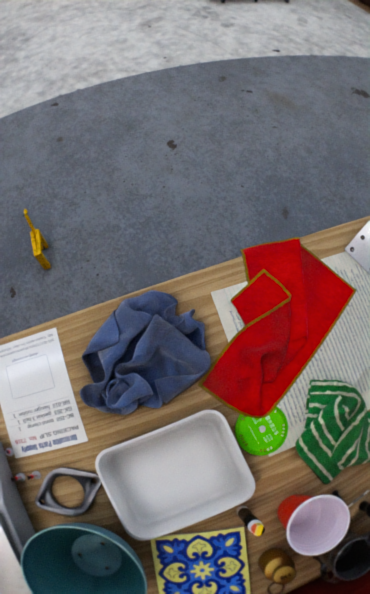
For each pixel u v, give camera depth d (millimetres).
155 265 1630
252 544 481
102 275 1602
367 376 590
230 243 1687
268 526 493
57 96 2039
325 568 427
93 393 538
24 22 2534
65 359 579
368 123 2093
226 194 1785
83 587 409
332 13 2832
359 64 2407
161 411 558
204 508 478
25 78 2132
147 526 472
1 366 565
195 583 444
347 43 2549
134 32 2370
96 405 536
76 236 1666
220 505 468
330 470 526
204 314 618
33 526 469
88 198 1744
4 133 1914
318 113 2075
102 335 558
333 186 1851
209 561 461
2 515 402
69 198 1742
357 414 518
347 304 635
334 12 2854
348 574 382
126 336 551
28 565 363
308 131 1999
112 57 2215
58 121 1947
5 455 496
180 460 528
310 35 2523
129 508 487
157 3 2623
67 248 1642
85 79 2108
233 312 622
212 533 480
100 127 1928
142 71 2146
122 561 455
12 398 548
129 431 544
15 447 518
